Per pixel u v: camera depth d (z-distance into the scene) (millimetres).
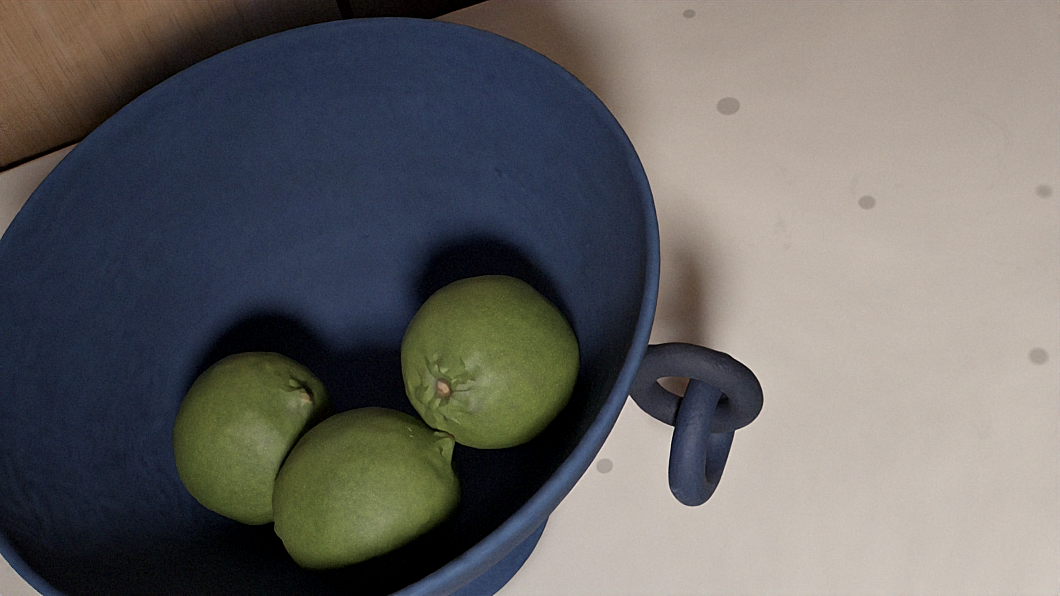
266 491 554
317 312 635
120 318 586
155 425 590
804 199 735
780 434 680
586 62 774
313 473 520
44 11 705
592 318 581
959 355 698
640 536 659
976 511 664
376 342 636
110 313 583
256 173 608
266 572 570
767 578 651
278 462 550
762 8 789
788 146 749
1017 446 678
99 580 512
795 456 676
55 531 520
